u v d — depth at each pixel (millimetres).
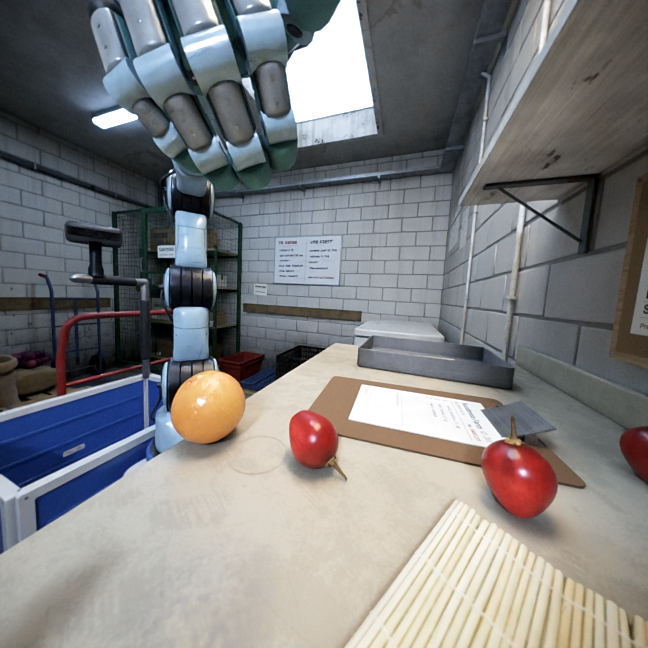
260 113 129
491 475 213
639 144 403
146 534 180
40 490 479
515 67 1004
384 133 2236
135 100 123
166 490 220
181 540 177
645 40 248
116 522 188
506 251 944
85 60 1649
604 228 475
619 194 447
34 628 129
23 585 147
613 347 412
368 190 2700
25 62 1687
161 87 110
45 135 2447
